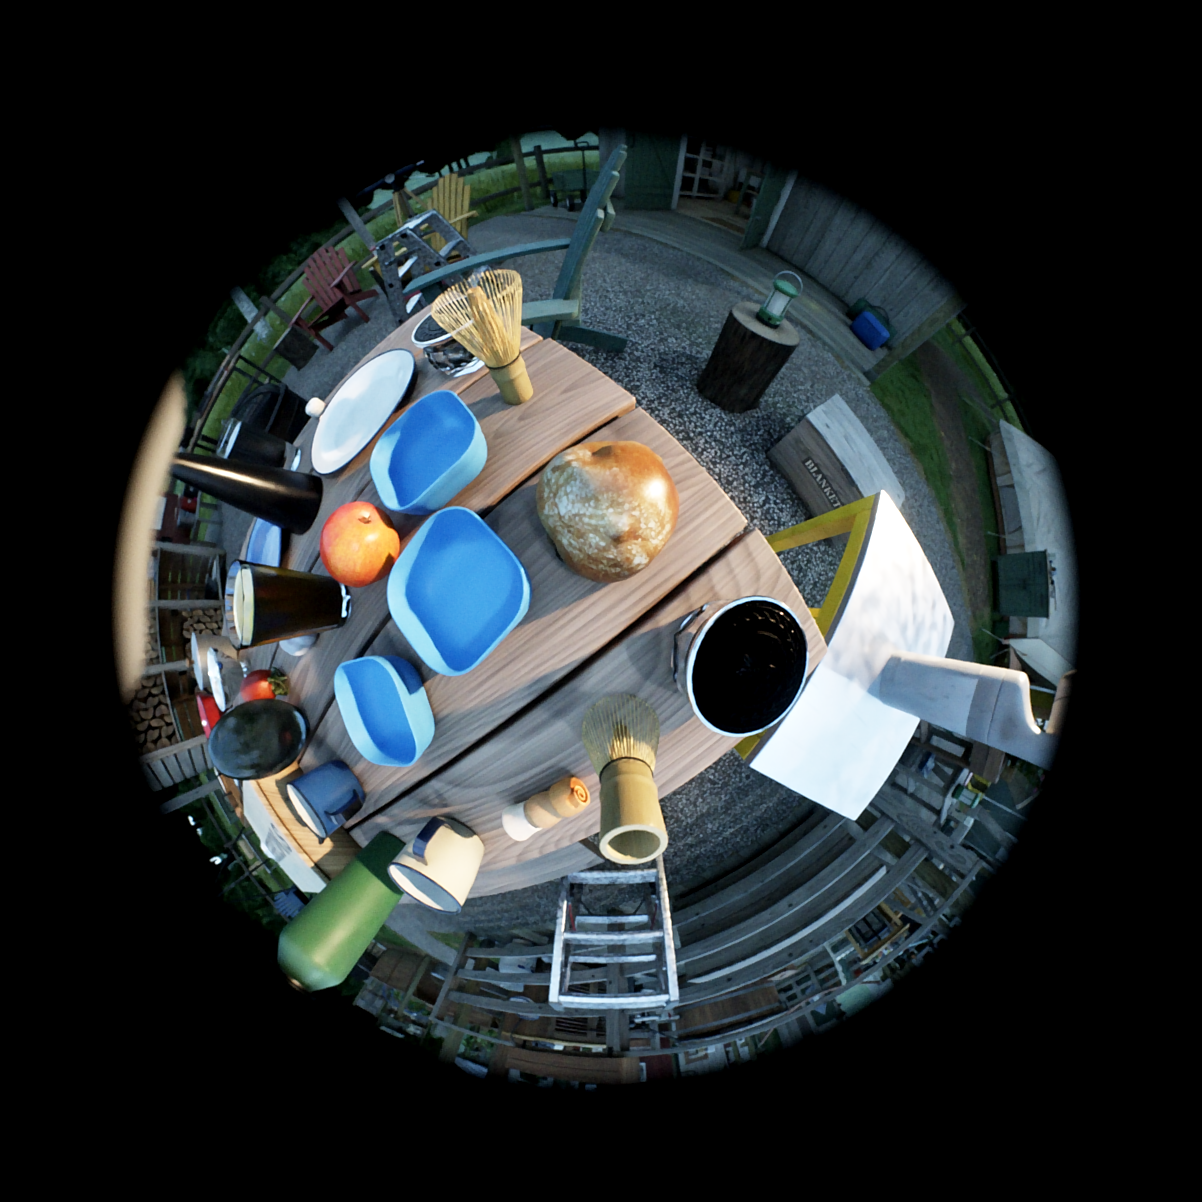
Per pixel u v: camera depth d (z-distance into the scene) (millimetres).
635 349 905
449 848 156
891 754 223
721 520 181
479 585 182
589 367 181
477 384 185
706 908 727
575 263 258
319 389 992
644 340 901
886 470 566
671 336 894
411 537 190
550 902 987
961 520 800
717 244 819
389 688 190
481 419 186
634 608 185
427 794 196
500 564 180
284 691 206
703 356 892
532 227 881
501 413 185
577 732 188
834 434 577
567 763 189
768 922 473
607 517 126
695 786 937
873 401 834
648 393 911
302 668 202
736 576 181
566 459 130
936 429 780
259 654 209
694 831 942
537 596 187
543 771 190
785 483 896
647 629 184
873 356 801
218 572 961
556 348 182
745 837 932
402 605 156
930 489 824
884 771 224
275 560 200
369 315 965
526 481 198
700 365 895
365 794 202
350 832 209
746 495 906
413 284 370
